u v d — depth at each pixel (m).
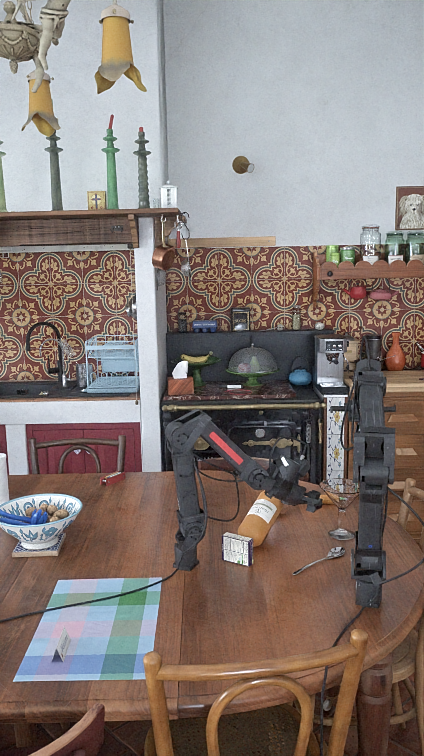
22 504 1.950
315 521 2.026
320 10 3.682
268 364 3.845
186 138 3.820
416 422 3.474
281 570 1.705
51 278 3.971
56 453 3.548
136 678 1.269
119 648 1.370
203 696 1.216
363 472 1.382
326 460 3.542
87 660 1.331
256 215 3.888
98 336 4.026
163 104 3.598
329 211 3.875
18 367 4.072
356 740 2.133
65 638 1.381
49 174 3.327
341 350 3.467
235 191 3.867
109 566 1.751
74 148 3.319
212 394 3.517
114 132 3.311
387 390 3.443
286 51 3.724
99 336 4.026
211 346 3.910
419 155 3.807
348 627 1.431
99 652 1.358
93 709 1.129
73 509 1.920
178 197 3.880
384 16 3.680
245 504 2.184
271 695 1.229
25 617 1.503
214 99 3.779
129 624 1.462
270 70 3.744
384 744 1.668
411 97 3.752
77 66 3.304
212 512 2.119
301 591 1.593
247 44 3.722
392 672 1.652
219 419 3.480
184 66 3.751
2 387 3.963
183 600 1.591
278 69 3.742
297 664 1.113
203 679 1.097
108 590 1.619
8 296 3.996
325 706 2.260
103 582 1.661
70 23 3.297
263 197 3.869
